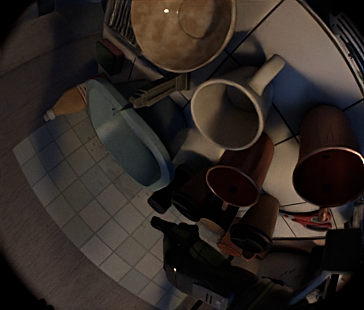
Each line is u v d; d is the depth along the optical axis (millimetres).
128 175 418
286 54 141
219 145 176
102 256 331
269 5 114
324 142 98
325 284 212
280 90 175
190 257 140
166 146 260
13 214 240
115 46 307
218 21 158
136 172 409
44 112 378
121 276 328
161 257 403
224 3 129
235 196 229
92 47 548
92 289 273
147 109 259
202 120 184
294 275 272
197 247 145
